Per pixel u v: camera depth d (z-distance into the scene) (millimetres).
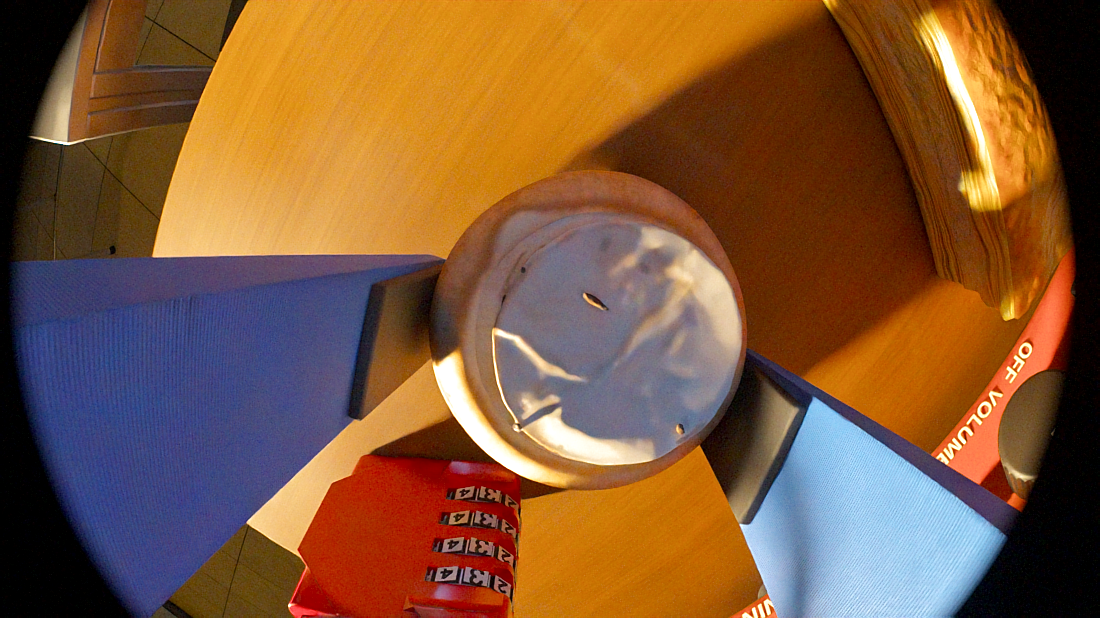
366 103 81
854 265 88
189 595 1751
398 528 84
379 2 74
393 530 83
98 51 146
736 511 55
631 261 53
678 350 53
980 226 59
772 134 80
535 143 83
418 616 64
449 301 63
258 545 1399
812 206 84
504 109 81
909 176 79
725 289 52
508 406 54
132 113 196
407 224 88
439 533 84
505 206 66
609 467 64
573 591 125
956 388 98
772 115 79
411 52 77
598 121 81
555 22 75
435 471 102
